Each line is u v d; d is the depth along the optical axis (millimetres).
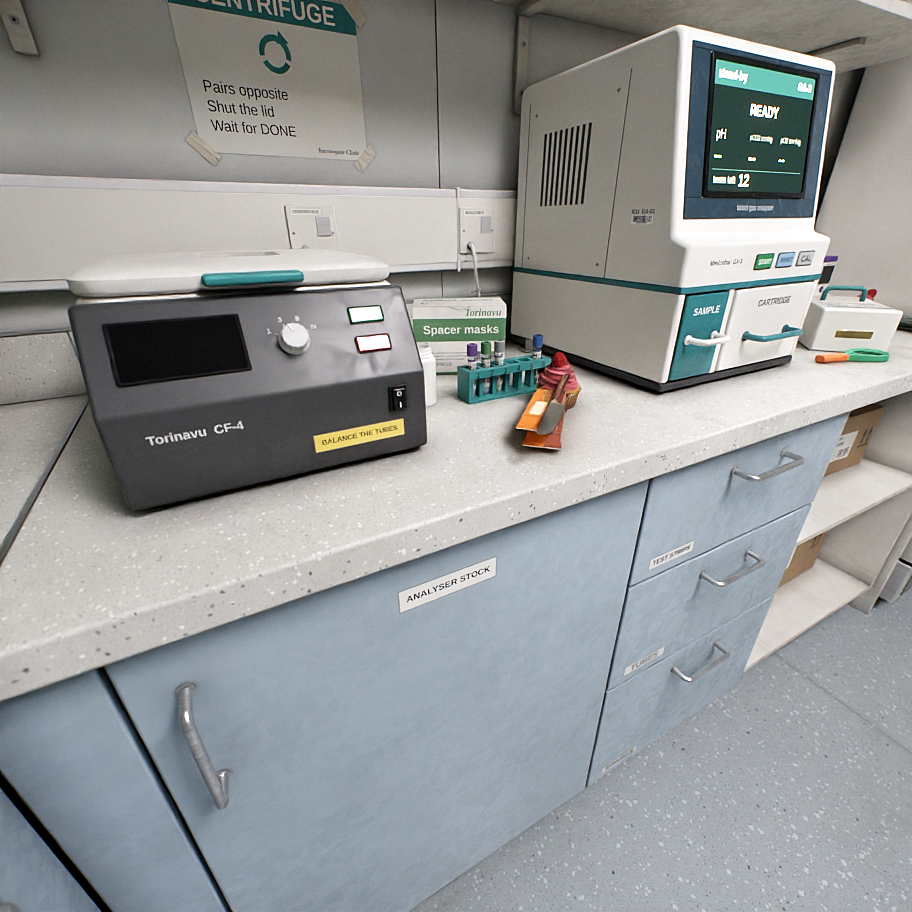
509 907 860
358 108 764
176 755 417
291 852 555
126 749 389
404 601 475
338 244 799
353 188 777
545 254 869
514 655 614
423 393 511
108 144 644
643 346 717
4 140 599
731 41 603
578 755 849
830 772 1067
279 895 578
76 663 319
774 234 721
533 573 561
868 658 1341
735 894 876
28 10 567
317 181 778
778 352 817
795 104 682
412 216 839
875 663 1326
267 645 415
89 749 373
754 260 688
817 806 1006
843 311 908
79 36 594
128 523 420
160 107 654
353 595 440
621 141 671
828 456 840
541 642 633
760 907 860
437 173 864
